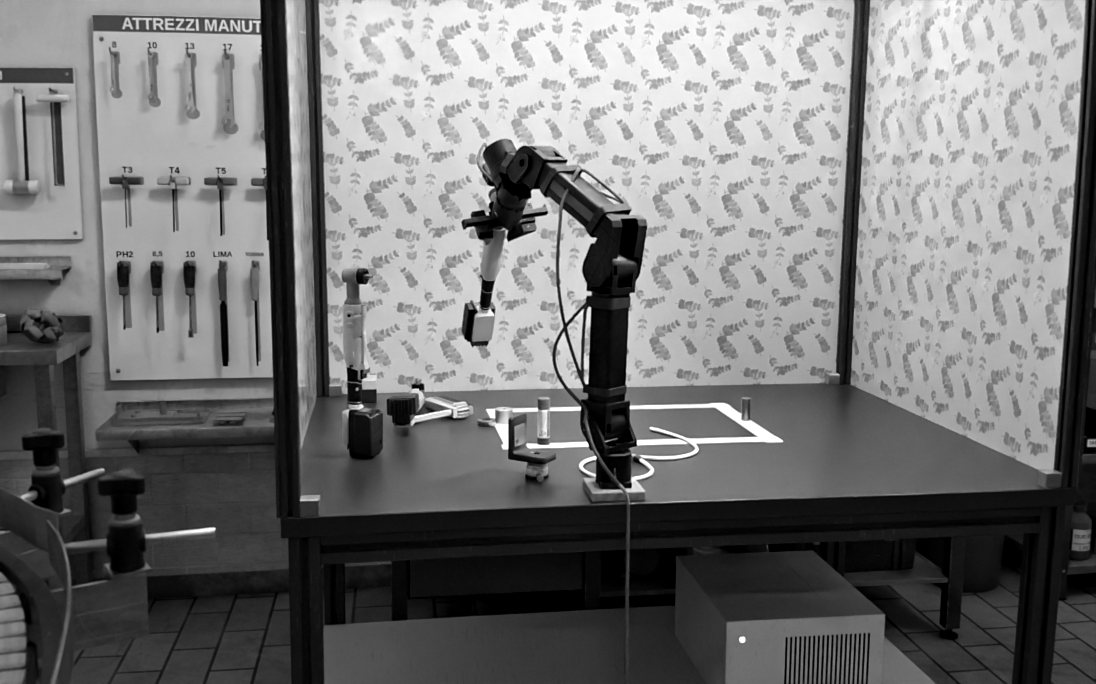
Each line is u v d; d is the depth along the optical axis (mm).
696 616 2465
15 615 1112
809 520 1872
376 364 2687
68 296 3319
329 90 2579
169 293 3337
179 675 2955
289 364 1694
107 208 3277
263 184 3293
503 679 2417
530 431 2304
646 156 2713
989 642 3196
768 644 2268
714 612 2328
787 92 2743
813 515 1861
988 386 2207
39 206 3259
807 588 2432
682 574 2574
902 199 2556
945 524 1924
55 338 3079
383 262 2654
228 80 3240
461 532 1784
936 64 2394
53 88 3218
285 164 1650
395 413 2249
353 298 2057
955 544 3175
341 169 2608
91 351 3352
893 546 3231
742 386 2811
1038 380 2039
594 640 2618
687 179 2737
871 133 2713
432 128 2626
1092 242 1865
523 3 2616
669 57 2686
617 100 2682
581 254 2724
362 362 2076
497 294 2707
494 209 2015
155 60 3237
